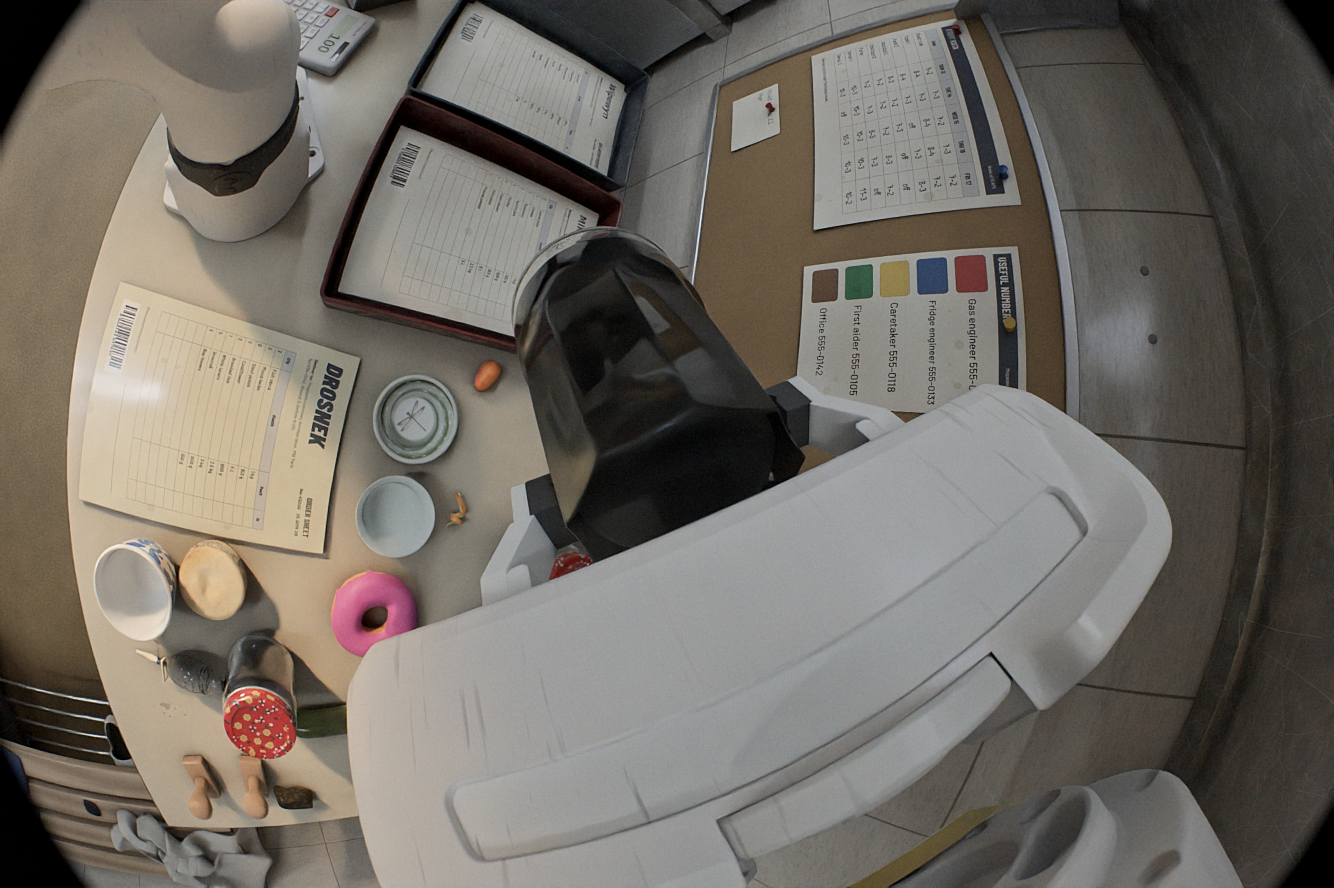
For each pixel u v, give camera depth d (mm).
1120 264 213
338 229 322
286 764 269
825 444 135
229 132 125
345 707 332
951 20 275
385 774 54
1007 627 58
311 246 304
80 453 125
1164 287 186
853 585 73
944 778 266
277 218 265
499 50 393
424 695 67
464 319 432
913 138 325
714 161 510
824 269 390
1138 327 206
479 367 469
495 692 67
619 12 498
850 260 372
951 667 57
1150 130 164
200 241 209
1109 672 195
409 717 63
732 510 93
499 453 498
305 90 239
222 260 234
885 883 53
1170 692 149
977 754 253
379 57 292
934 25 291
